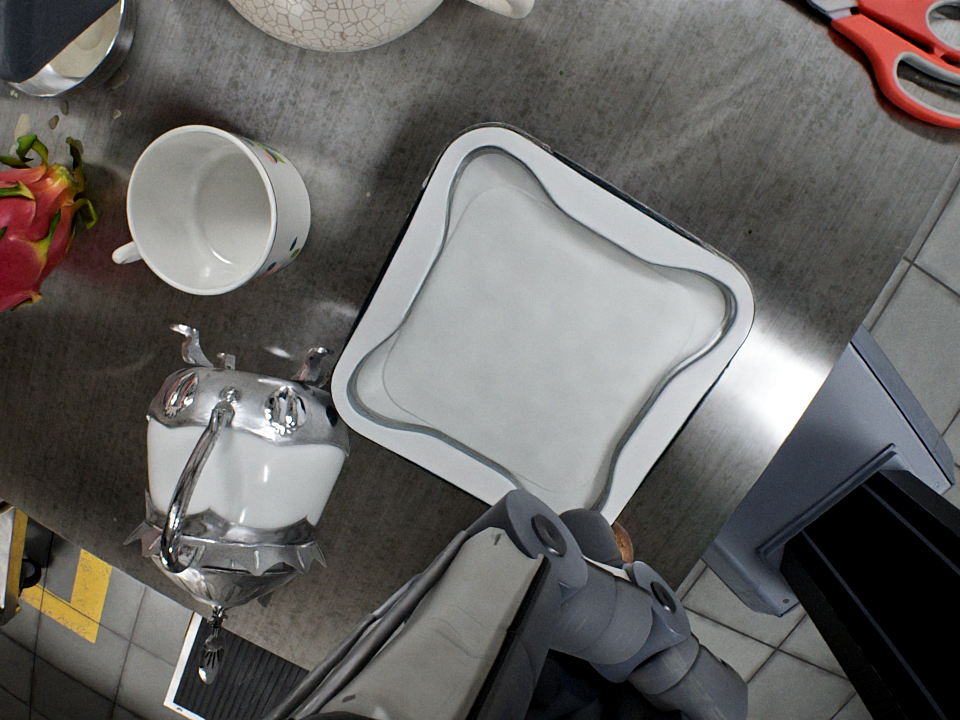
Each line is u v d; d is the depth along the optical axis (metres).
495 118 0.295
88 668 1.509
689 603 1.276
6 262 0.274
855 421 0.867
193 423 0.238
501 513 0.080
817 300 0.306
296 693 0.069
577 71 0.286
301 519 0.262
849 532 0.821
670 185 0.297
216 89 0.301
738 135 0.287
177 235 0.302
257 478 0.244
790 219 0.296
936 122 0.267
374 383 0.275
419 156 0.303
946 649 0.573
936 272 1.039
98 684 1.523
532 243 0.251
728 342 0.247
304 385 0.269
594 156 0.296
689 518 0.346
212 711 0.835
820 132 0.283
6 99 0.310
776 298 0.307
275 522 0.251
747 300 0.242
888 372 0.880
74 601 1.440
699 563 1.246
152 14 0.292
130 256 0.281
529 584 0.069
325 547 0.373
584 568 0.084
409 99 0.296
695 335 0.256
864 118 0.278
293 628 0.394
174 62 0.299
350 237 0.317
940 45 0.255
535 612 0.064
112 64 0.276
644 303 0.254
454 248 0.254
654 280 0.251
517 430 0.275
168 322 0.340
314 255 0.322
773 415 0.325
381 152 0.304
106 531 0.387
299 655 0.400
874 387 0.850
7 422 0.371
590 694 0.103
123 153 0.314
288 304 0.331
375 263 0.320
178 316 0.338
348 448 0.290
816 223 0.295
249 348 0.340
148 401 0.355
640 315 0.256
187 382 0.248
